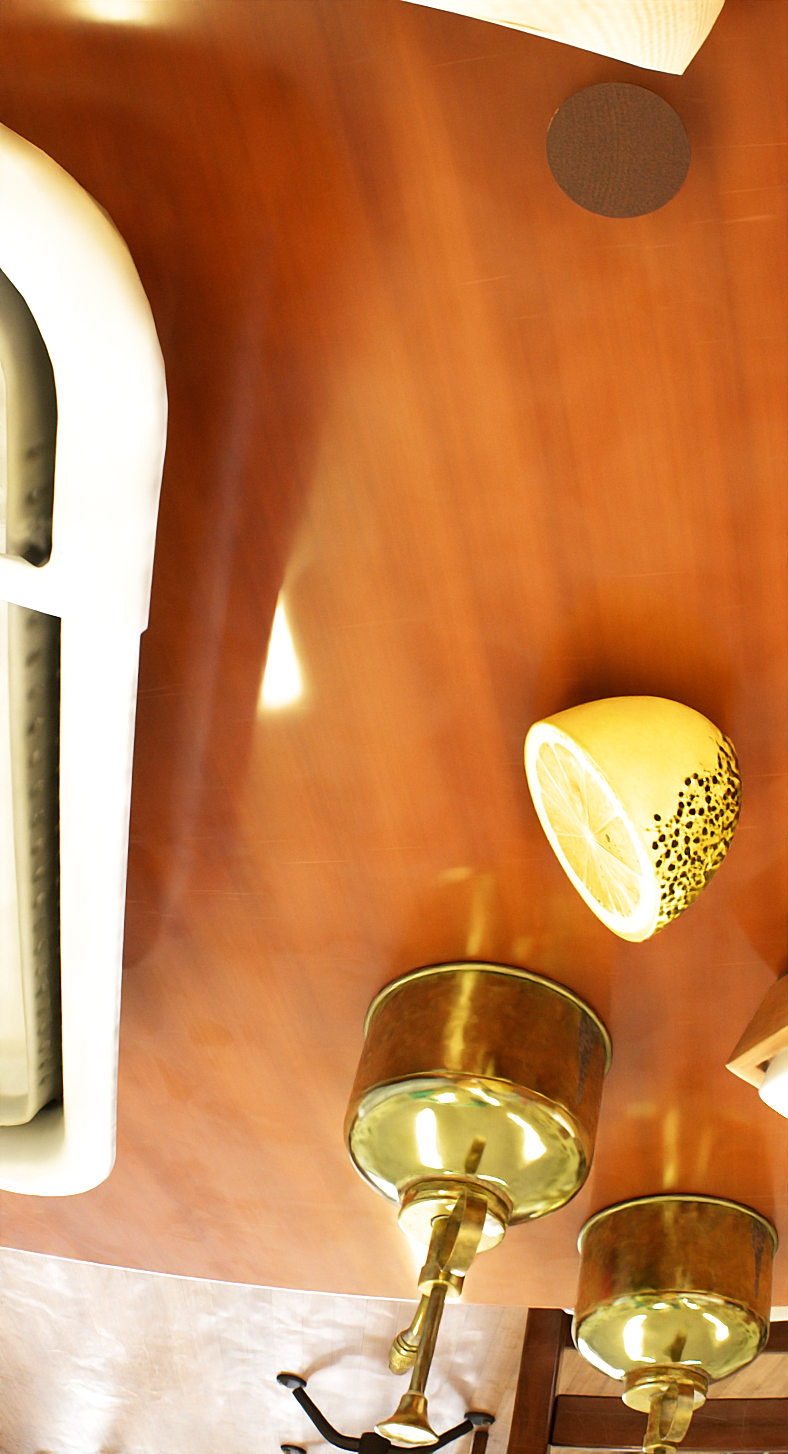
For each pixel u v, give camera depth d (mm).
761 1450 817
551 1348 924
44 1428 3263
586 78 216
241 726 337
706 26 144
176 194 249
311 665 319
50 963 332
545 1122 337
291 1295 2151
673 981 363
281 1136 460
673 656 295
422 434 273
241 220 250
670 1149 417
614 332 249
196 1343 2428
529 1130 335
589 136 205
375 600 303
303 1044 419
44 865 303
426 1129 339
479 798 335
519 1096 337
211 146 240
